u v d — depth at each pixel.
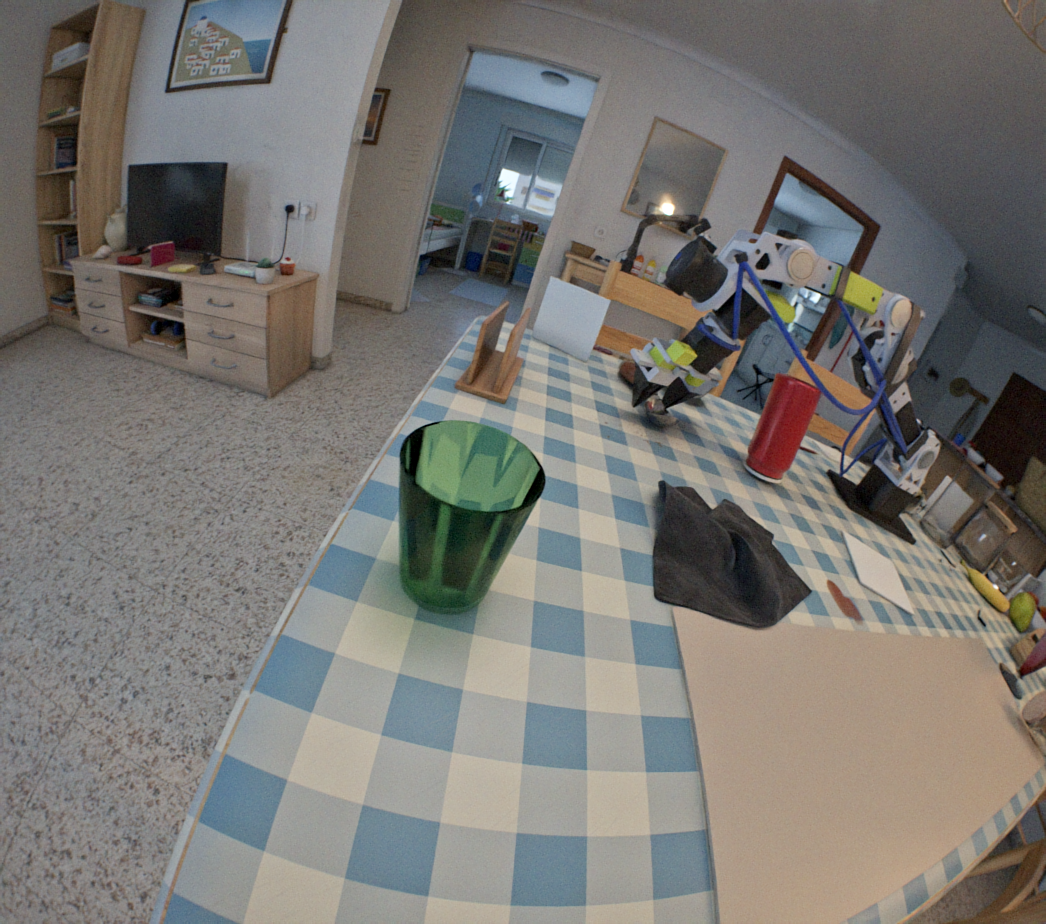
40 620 0.489
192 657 0.660
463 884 0.106
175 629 0.687
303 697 0.153
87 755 0.367
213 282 1.194
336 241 1.503
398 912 0.089
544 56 1.735
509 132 4.304
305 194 1.345
